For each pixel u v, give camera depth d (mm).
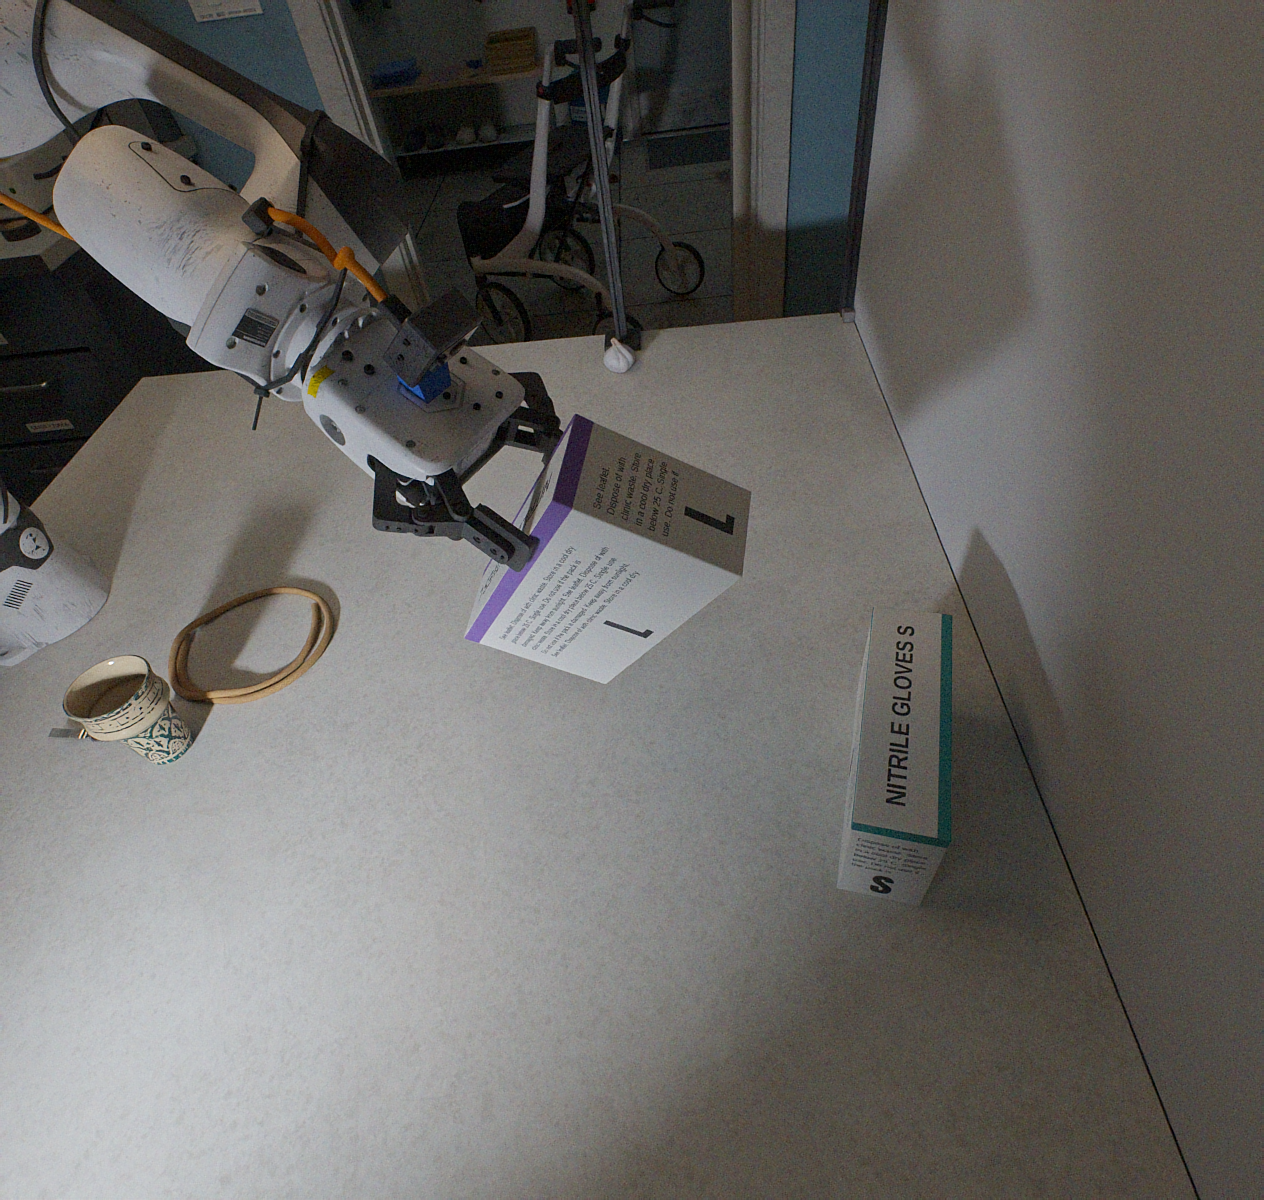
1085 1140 492
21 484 1762
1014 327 649
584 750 735
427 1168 519
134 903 675
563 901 636
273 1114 551
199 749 785
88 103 510
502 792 713
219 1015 602
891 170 984
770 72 1712
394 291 2072
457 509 433
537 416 484
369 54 4035
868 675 612
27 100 479
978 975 565
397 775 738
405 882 662
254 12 1622
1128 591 502
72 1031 605
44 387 1534
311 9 1615
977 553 768
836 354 1183
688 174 3855
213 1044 587
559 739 747
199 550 1013
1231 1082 430
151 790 756
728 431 1073
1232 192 386
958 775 676
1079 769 584
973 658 762
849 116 1793
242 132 502
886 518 915
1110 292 501
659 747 729
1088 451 542
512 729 761
